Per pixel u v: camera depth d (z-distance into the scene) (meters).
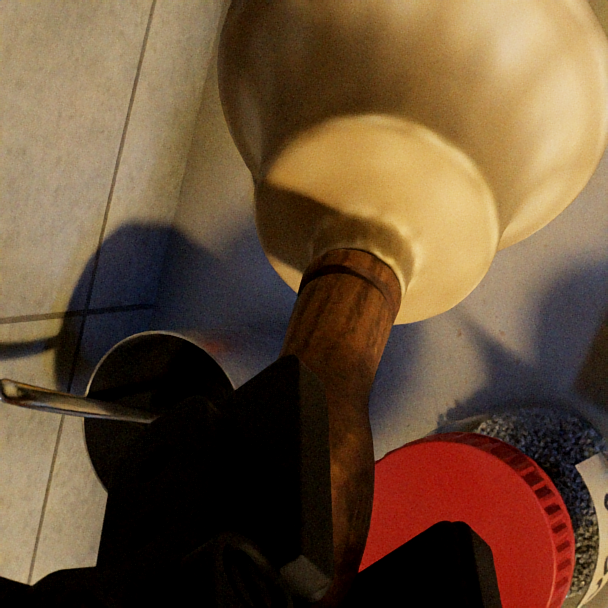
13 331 0.540
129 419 0.534
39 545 0.599
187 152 0.610
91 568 0.126
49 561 0.609
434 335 0.562
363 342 0.218
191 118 0.605
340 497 0.186
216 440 0.162
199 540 0.145
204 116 0.606
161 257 0.617
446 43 0.255
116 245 0.584
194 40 0.588
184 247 0.614
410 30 0.256
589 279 0.532
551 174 0.279
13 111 0.501
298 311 0.224
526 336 0.544
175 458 0.162
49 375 0.569
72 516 0.615
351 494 0.188
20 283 0.535
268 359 0.534
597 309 0.531
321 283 0.226
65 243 0.553
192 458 0.159
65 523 0.612
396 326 0.569
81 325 0.579
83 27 0.522
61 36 0.512
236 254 0.602
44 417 0.575
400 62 0.251
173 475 0.159
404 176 0.239
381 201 0.239
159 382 0.571
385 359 0.572
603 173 0.527
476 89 0.253
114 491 0.167
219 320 0.608
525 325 0.544
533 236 0.541
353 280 0.226
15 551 0.584
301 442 0.160
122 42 0.546
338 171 0.241
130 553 0.153
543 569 0.439
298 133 0.244
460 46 0.256
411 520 0.459
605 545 0.478
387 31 0.256
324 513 0.154
